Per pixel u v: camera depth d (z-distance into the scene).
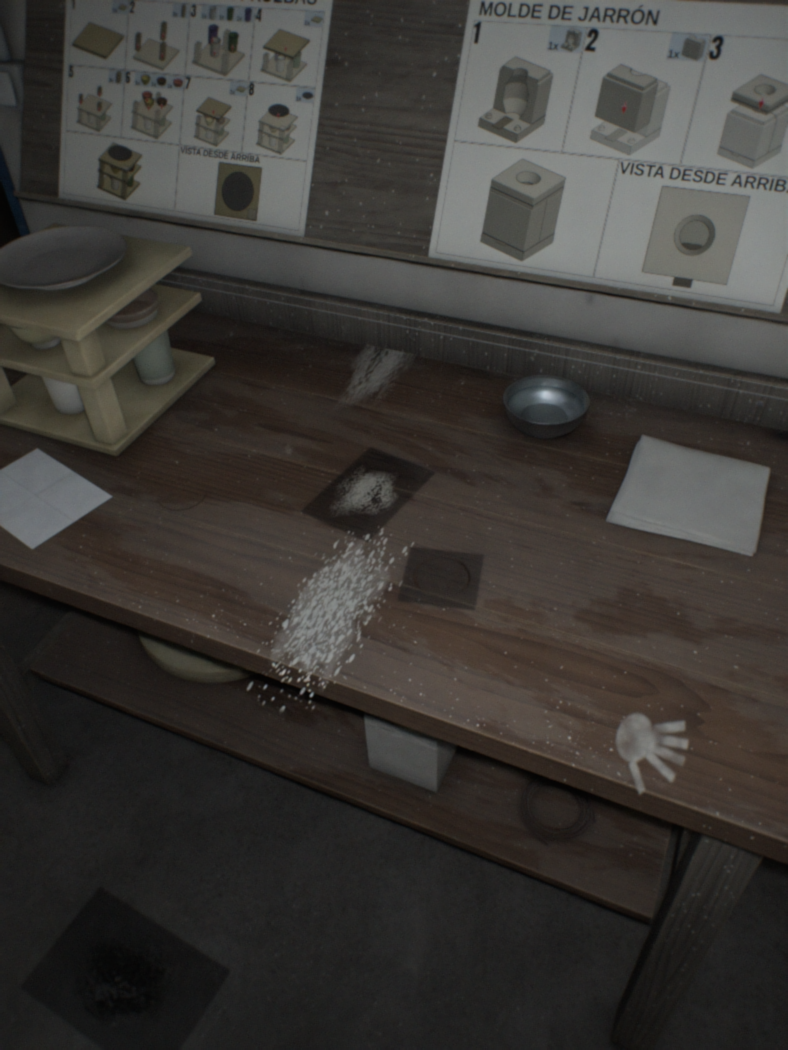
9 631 2.028
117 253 1.181
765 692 0.866
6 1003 1.422
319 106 1.082
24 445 1.234
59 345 1.189
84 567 1.043
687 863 0.933
